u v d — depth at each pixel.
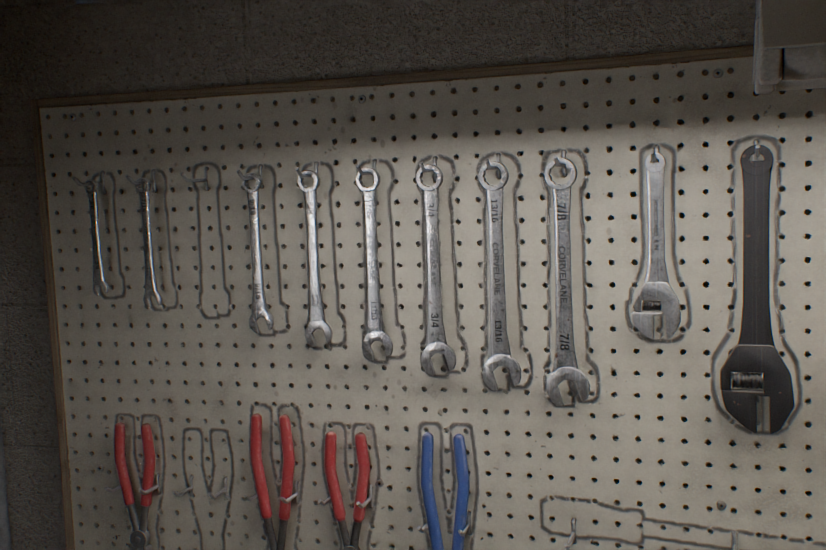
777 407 1.026
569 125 1.093
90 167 1.287
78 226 1.304
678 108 1.056
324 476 1.237
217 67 1.244
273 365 1.270
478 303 1.149
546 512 1.154
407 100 1.146
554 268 1.117
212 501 1.291
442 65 1.154
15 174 1.354
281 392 1.242
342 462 1.227
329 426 1.230
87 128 1.282
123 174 1.274
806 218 1.030
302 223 1.205
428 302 1.138
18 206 1.359
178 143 1.244
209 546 1.300
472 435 1.170
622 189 1.083
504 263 1.134
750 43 1.051
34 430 1.395
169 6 1.254
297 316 1.222
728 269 1.060
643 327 1.062
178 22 1.253
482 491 1.175
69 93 1.314
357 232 1.185
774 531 1.078
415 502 1.203
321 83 1.172
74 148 1.291
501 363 1.119
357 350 1.203
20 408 1.398
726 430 1.080
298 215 1.206
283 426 1.225
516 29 1.123
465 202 1.139
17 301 1.378
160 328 1.284
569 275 1.084
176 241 1.262
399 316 1.181
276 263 1.223
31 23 1.318
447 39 1.149
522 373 1.143
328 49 1.195
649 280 1.057
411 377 1.186
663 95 1.059
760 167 1.008
